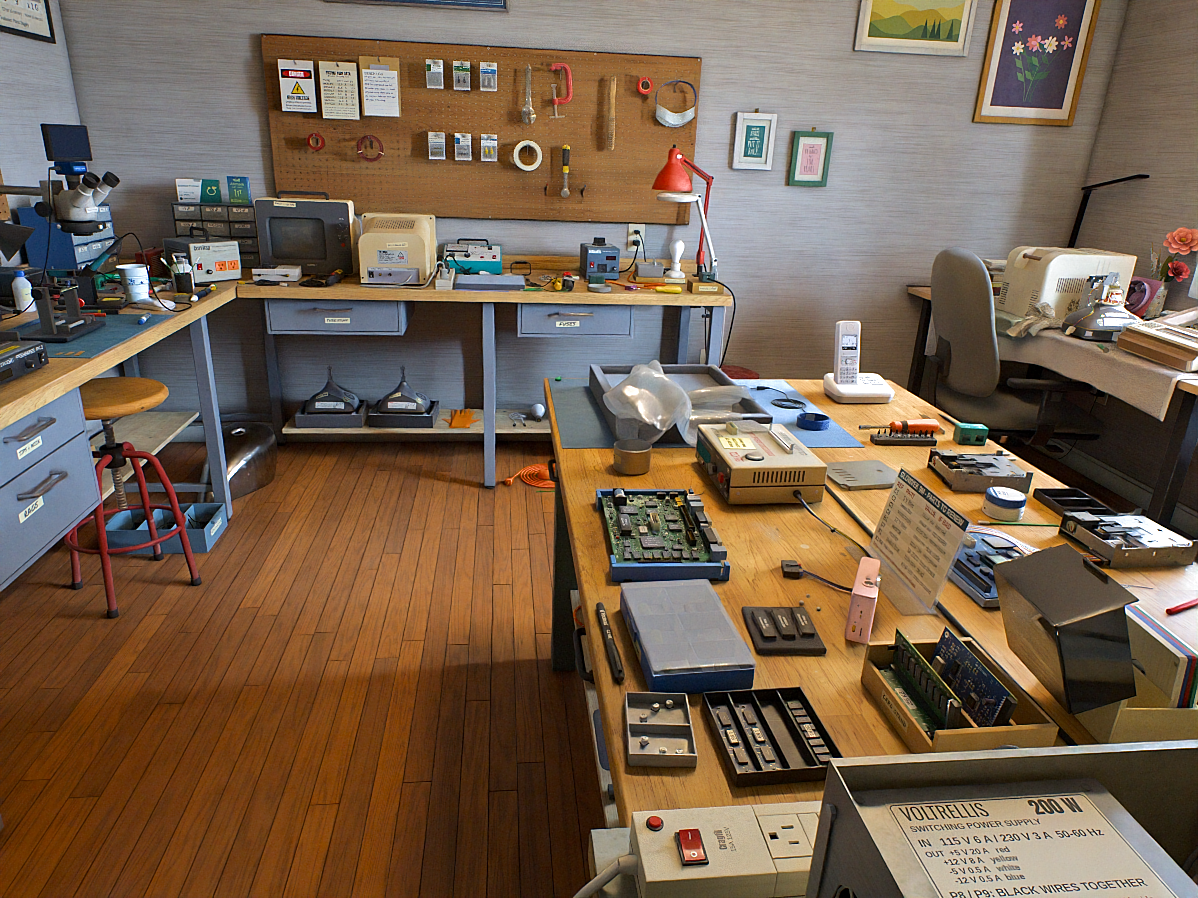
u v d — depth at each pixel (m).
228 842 1.505
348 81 2.973
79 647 2.056
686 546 1.040
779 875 0.502
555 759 1.743
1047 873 0.350
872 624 0.909
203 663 2.013
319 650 2.083
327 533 2.705
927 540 0.963
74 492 1.745
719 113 3.231
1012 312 2.957
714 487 1.267
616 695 0.773
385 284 2.848
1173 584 1.024
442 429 3.265
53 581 2.351
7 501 1.509
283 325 2.791
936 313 2.958
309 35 2.974
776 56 3.177
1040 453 3.732
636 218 3.317
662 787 0.663
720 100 3.213
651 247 3.393
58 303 2.233
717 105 3.219
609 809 1.307
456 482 3.156
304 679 1.968
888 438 1.485
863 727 0.743
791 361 3.648
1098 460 3.416
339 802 1.608
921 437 1.494
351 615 2.242
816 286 3.534
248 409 3.452
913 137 3.349
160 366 3.346
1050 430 2.691
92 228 2.050
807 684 0.800
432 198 3.201
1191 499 2.962
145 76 2.963
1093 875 0.350
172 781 1.642
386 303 2.803
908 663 0.757
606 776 1.376
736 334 3.573
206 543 2.536
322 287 2.741
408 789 1.646
